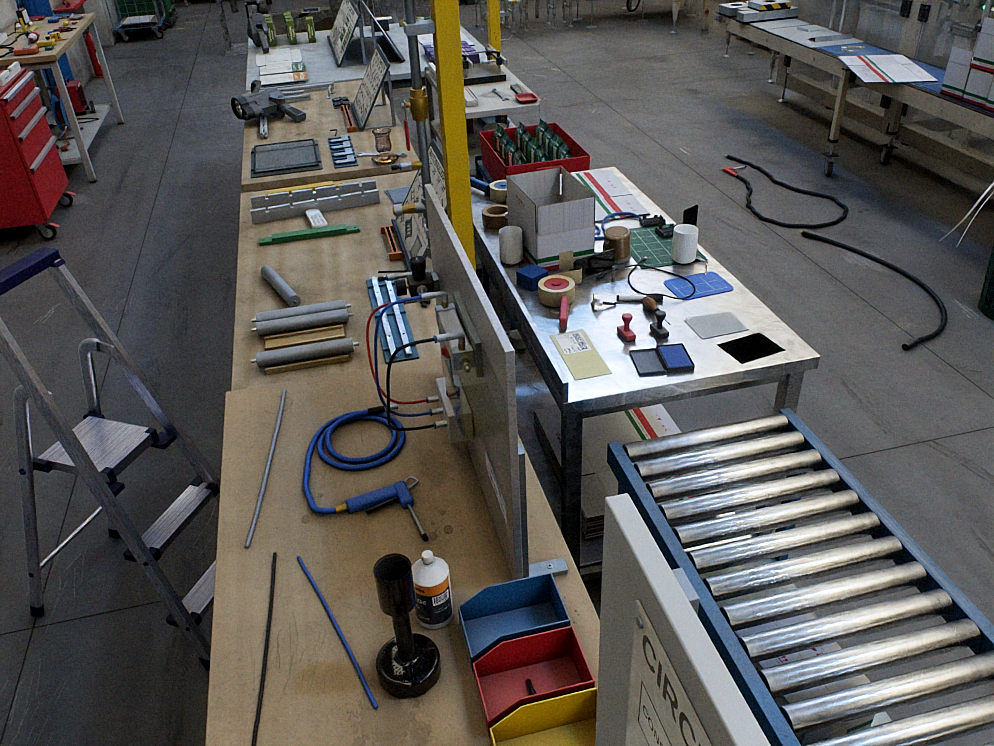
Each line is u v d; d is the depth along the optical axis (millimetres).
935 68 4868
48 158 5210
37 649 2494
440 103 1721
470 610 1379
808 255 4445
